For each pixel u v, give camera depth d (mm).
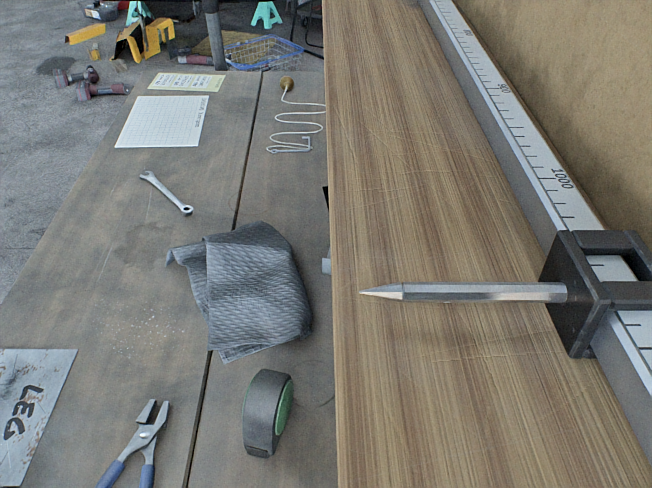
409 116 349
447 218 265
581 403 186
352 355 200
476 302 203
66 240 766
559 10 320
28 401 563
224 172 909
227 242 697
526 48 369
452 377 193
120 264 729
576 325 194
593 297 182
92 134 2757
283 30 4004
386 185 287
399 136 328
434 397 187
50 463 514
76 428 542
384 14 508
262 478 506
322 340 635
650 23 233
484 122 317
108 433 539
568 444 174
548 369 196
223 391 578
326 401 571
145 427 533
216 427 546
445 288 200
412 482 163
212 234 730
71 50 3628
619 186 256
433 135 330
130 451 513
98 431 540
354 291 225
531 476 165
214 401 569
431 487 162
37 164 2530
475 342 206
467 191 284
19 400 564
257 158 946
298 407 565
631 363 170
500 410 183
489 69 346
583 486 163
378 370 195
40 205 2284
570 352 198
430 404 184
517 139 275
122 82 3249
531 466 168
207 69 3422
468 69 351
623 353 174
